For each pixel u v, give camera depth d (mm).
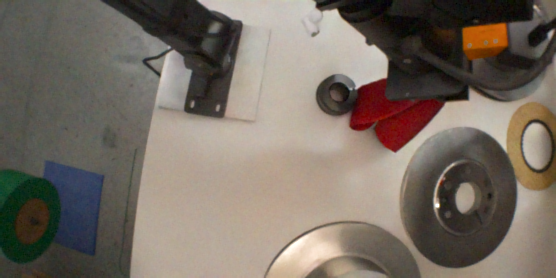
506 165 491
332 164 505
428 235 474
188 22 330
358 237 468
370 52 531
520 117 516
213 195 496
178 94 508
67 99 1378
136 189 1325
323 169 504
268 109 516
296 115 515
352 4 180
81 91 1383
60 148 1344
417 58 208
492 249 470
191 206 493
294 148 508
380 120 480
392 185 501
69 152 1342
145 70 1399
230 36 390
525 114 517
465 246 471
